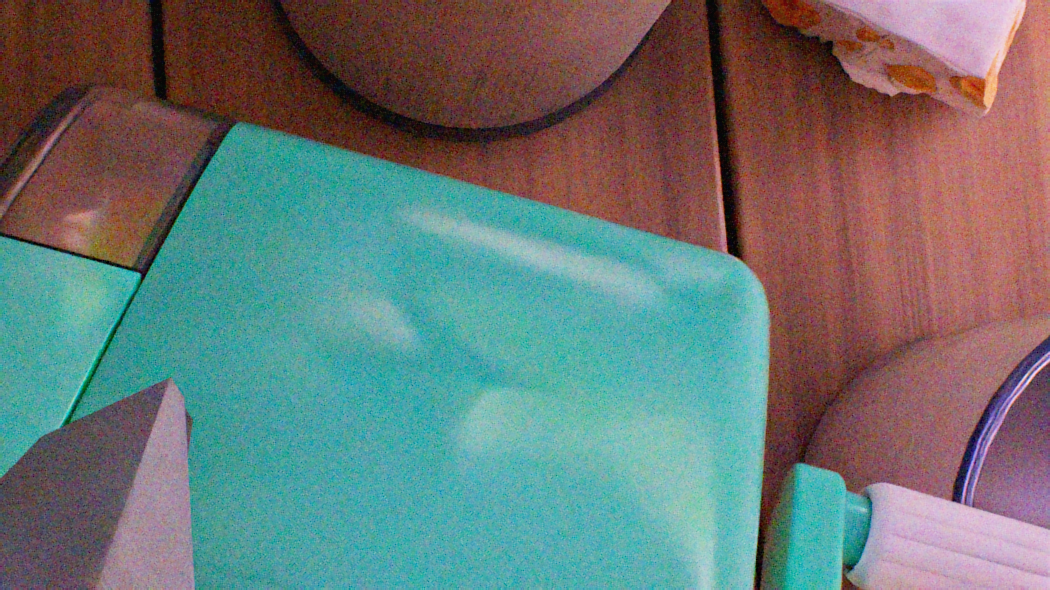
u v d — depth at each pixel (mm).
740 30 305
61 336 112
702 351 127
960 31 285
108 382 110
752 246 301
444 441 113
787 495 154
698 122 302
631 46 267
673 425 119
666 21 303
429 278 126
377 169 138
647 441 118
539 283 129
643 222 299
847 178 305
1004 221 308
